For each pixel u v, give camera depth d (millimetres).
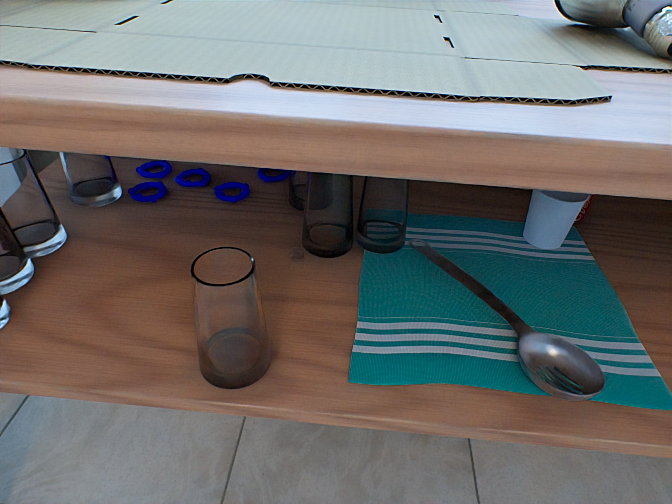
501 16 420
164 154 231
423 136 215
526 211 818
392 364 533
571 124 224
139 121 221
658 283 675
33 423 911
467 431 478
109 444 884
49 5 369
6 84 231
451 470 874
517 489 851
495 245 731
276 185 850
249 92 238
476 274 671
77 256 662
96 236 702
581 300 637
